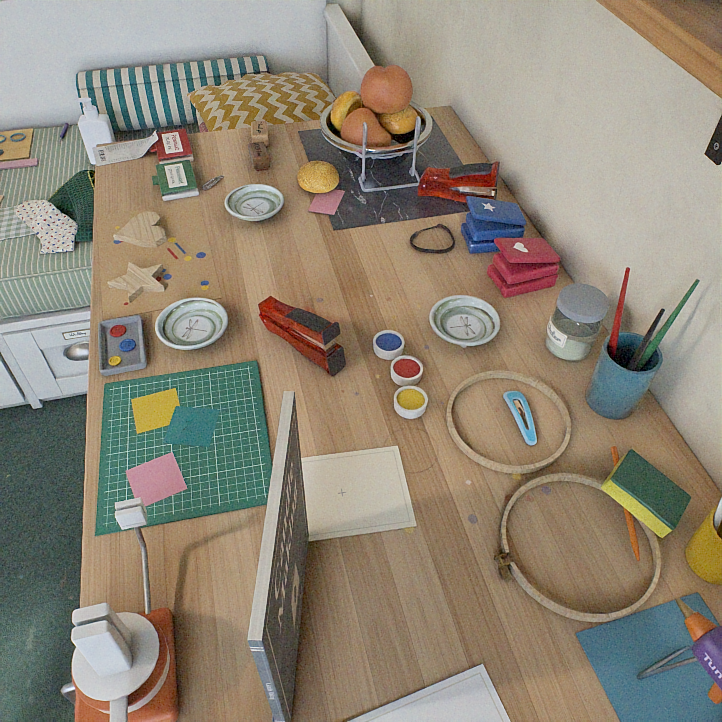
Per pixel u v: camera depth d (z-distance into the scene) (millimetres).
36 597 1395
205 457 761
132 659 557
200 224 1061
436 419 807
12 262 1452
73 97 1833
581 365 871
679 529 713
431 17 1368
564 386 846
